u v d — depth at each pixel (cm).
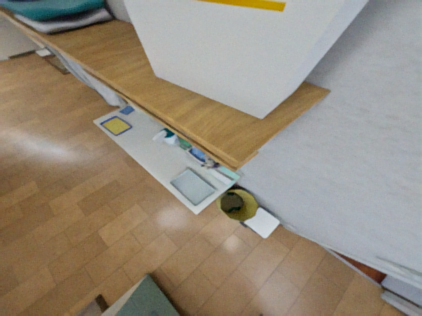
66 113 252.3
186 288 124.3
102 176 184.4
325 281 124.2
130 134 110.8
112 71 25.3
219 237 144.2
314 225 77.9
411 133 18.9
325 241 89.7
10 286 128.4
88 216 158.6
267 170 59.1
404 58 14.4
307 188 49.4
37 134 227.2
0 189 178.8
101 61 27.4
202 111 19.0
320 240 95.9
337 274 126.5
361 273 126.2
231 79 15.2
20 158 203.2
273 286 123.4
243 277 127.2
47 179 184.3
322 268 128.9
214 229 148.2
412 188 24.9
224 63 13.9
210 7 10.4
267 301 118.6
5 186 180.8
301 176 45.6
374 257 60.1
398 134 19.9
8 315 118.5
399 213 31.5
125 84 23.0
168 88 22.1
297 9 8.2
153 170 93.5
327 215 56.6
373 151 24.1
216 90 18.2
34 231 152.0
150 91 21.8
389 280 120.4
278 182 61.8
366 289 120.8
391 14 12.9
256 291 122.0
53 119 244.9
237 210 144.6
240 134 16.7
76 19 37.4
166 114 18.9
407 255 42.8
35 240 147.4
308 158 36.3
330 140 27.8
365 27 14.4
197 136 16.9
